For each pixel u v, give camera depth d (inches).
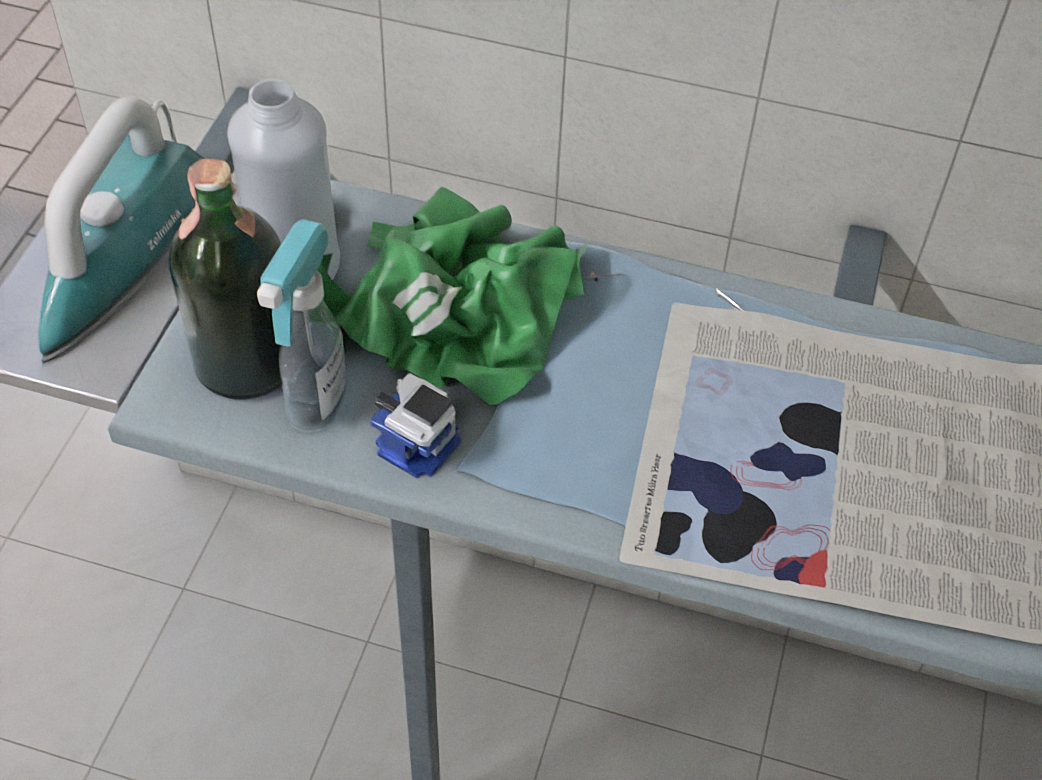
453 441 50.02
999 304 60.70
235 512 90.03
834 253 61.28
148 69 65.12
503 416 50.95
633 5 54.72
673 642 85.10
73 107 113.54
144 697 81.99
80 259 51.98
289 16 60.23
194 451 50.04
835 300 54.95
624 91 57.99
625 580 48.06
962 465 50.11
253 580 86.99
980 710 82.85
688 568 47.18
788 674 83.98
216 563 87.67
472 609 86.14
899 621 46.22
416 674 63.72
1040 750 81.40
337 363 49.20
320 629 85.02
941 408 51.70
